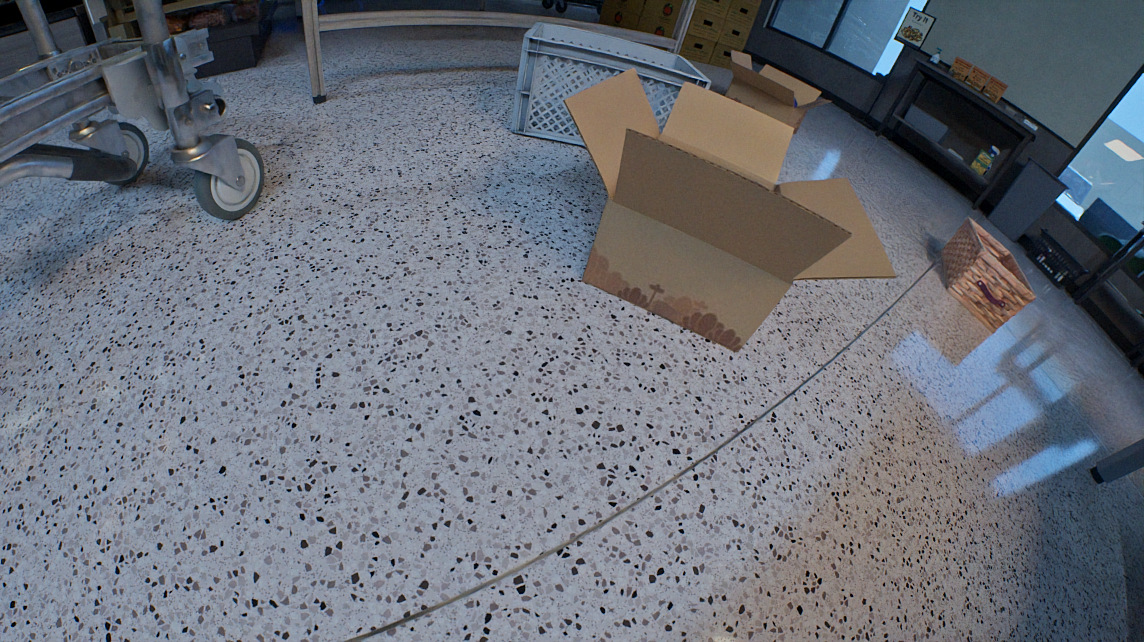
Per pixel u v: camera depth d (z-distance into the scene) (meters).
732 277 0.427
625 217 0.436
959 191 2.517
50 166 0.221
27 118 0.181
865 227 0.415
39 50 0.258
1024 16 1.482
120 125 0.442
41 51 0.261
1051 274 1.714
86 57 0.311
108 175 0.299
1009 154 2.016
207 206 0.424
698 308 0.476
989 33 1.775
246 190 0.480
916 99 2.529
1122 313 1.451
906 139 2.809
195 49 0.339
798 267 0.363
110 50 0.327
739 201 0.323
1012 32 1.615
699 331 0.500
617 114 0.480
